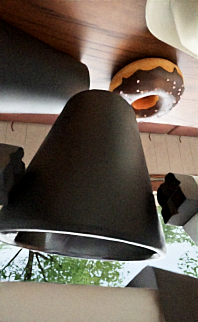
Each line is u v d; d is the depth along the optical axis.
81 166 0.061
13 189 0.062
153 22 0.142
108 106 0.094
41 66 0.143
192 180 0.069
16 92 0.141
